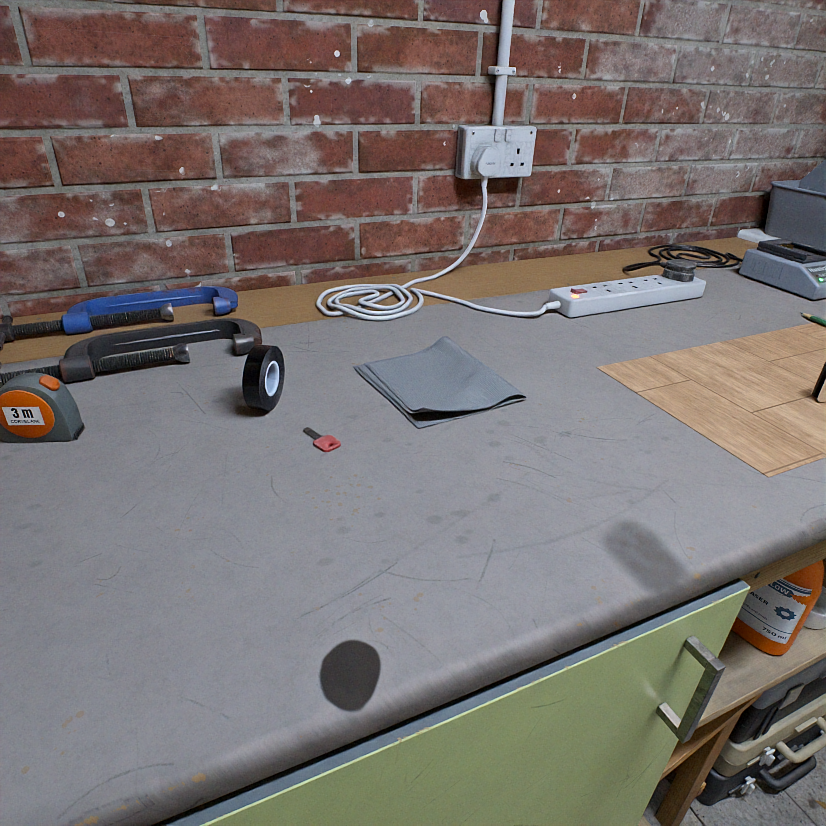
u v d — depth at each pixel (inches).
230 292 36.85
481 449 23.91
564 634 16.45
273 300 38.01
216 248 37.57
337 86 35.99
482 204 44.07
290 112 35.64
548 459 23.44
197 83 32.86
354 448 23.69
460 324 35.38
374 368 29.49
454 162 41.52
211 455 22.97
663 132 47.88
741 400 28.12
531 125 42.77
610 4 40.74
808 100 52.91
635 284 39.25
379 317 35.24
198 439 23.90
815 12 48.62
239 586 17.31
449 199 42.76
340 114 36.86
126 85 31.61
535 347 32.81
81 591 16.94
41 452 22.78
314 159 37.48
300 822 14.75
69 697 14.11
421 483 21.85
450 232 44.05
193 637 15.72
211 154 34.85
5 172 31.09
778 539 19.89
